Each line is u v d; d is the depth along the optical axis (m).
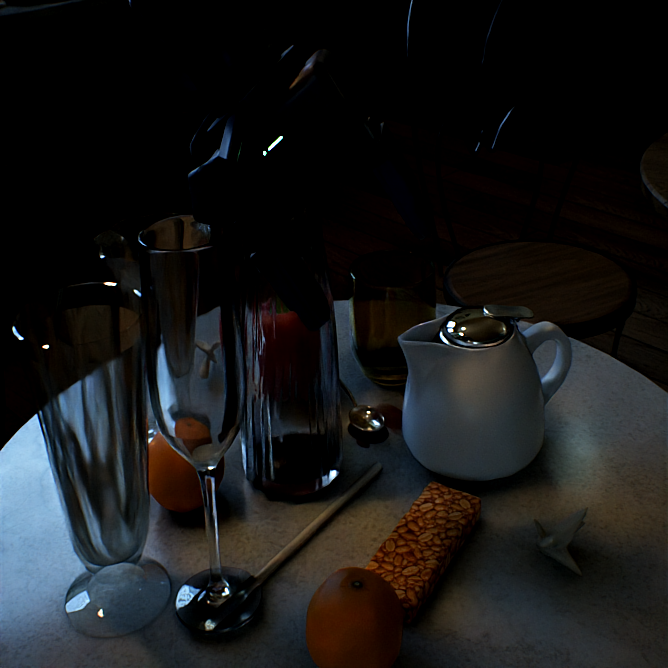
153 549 0.703
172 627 0.636
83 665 0.612
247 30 0.573
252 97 0.566
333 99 0.569
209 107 0.589
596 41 4.175
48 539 0.717
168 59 3.309
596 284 1.758
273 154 0.582
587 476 0.753
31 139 3.663
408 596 0.628
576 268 1.820
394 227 3.360
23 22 2.565
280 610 0.645
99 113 3.224
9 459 0.807
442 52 4.843
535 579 0.659
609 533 0.696
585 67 4.255
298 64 0.582
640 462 0.766
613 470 0.758
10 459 0.806
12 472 0.791
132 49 3.463
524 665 0.596
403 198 0.590
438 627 0.626
